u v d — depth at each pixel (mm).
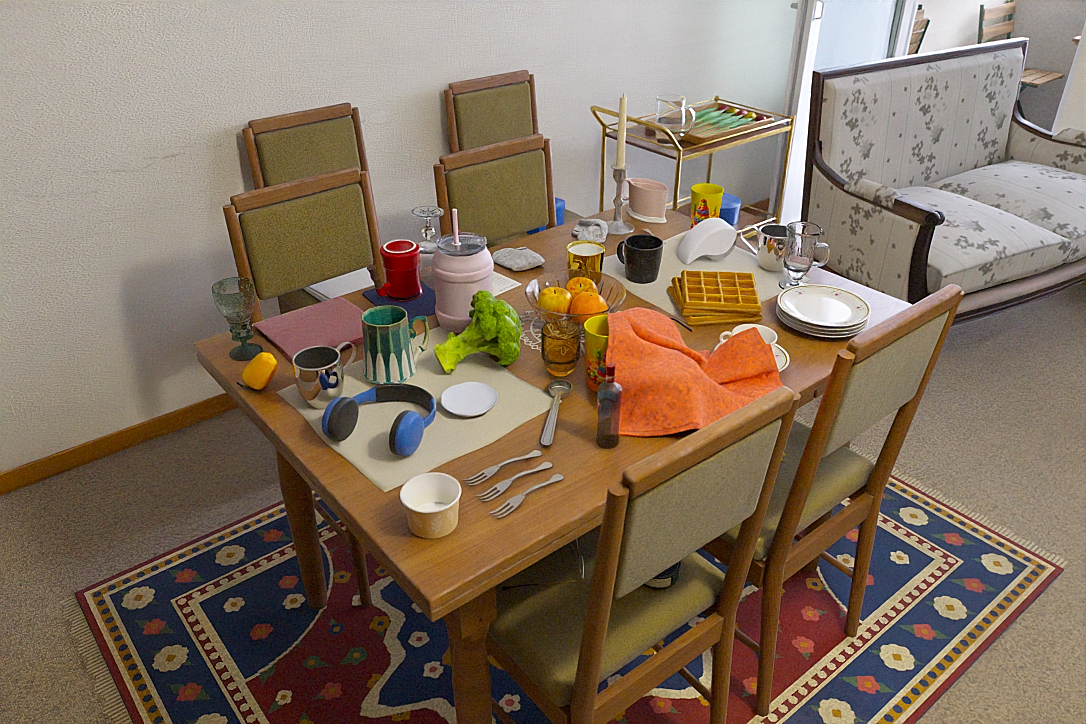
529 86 3043
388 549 1240
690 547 1300
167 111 2383
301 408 1546
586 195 3557
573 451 1437
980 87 3245
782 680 1947
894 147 3129
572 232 2219
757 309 1785
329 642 2043
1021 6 5097
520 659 1442
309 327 1779
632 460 1416
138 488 2540
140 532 2379
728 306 1790
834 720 1859
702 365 1594
